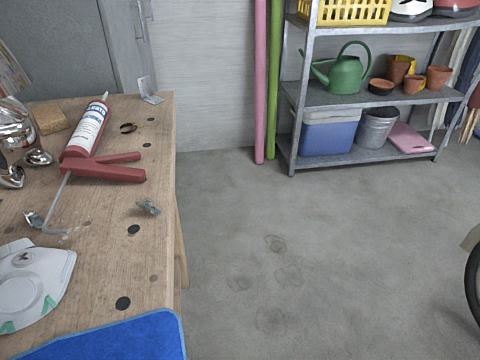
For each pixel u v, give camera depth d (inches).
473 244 45.43
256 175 78.21
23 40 31.70
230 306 50.07
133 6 45.29
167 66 72.00
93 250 16.50
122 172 20.69
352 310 49.13
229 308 49.79
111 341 12.53
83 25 31.71
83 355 12.09
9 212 18.89
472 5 61.79
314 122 72.04
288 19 66.50
